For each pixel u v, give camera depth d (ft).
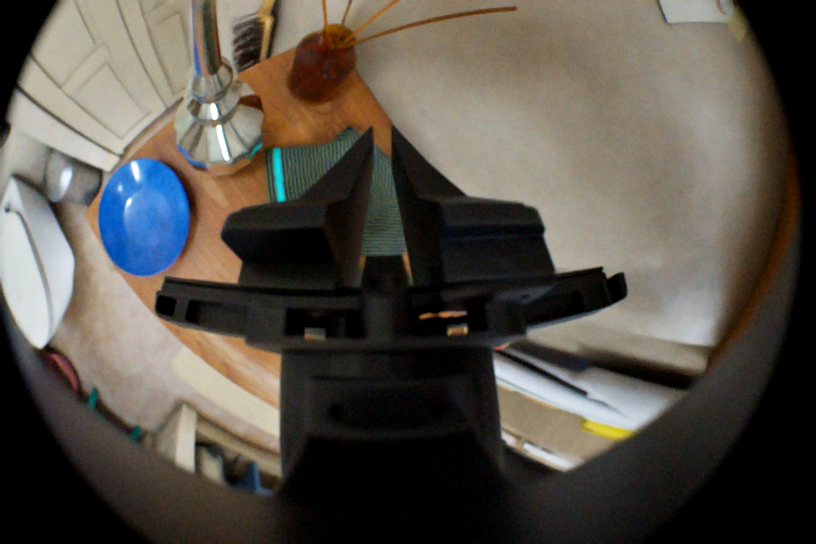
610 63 0.342
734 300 0.242
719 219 0.269
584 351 1.150
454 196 0.242
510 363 1.523
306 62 0.687
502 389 5.387
